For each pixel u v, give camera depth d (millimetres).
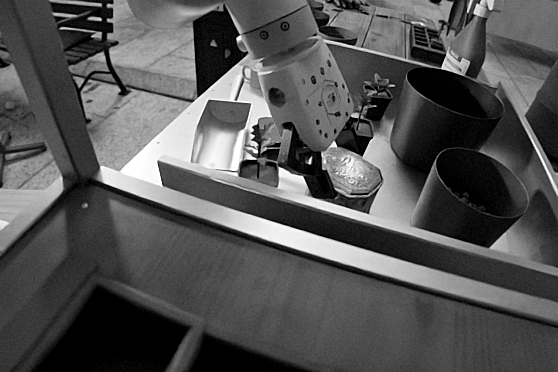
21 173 1562
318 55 324
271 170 404
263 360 136
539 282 260
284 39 287
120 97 2206
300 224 309
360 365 173
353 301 204
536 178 375
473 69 585
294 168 326
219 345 141
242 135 507
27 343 122
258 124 508
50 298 139
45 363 123
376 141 552
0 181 1459
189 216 241
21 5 158
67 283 146
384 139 559
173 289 198
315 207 290
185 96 2225
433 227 359
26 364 117
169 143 495
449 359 177
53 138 222
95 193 250
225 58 1536
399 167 505
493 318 198
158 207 247
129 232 226
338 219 288
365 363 174
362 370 171
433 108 430
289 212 302
